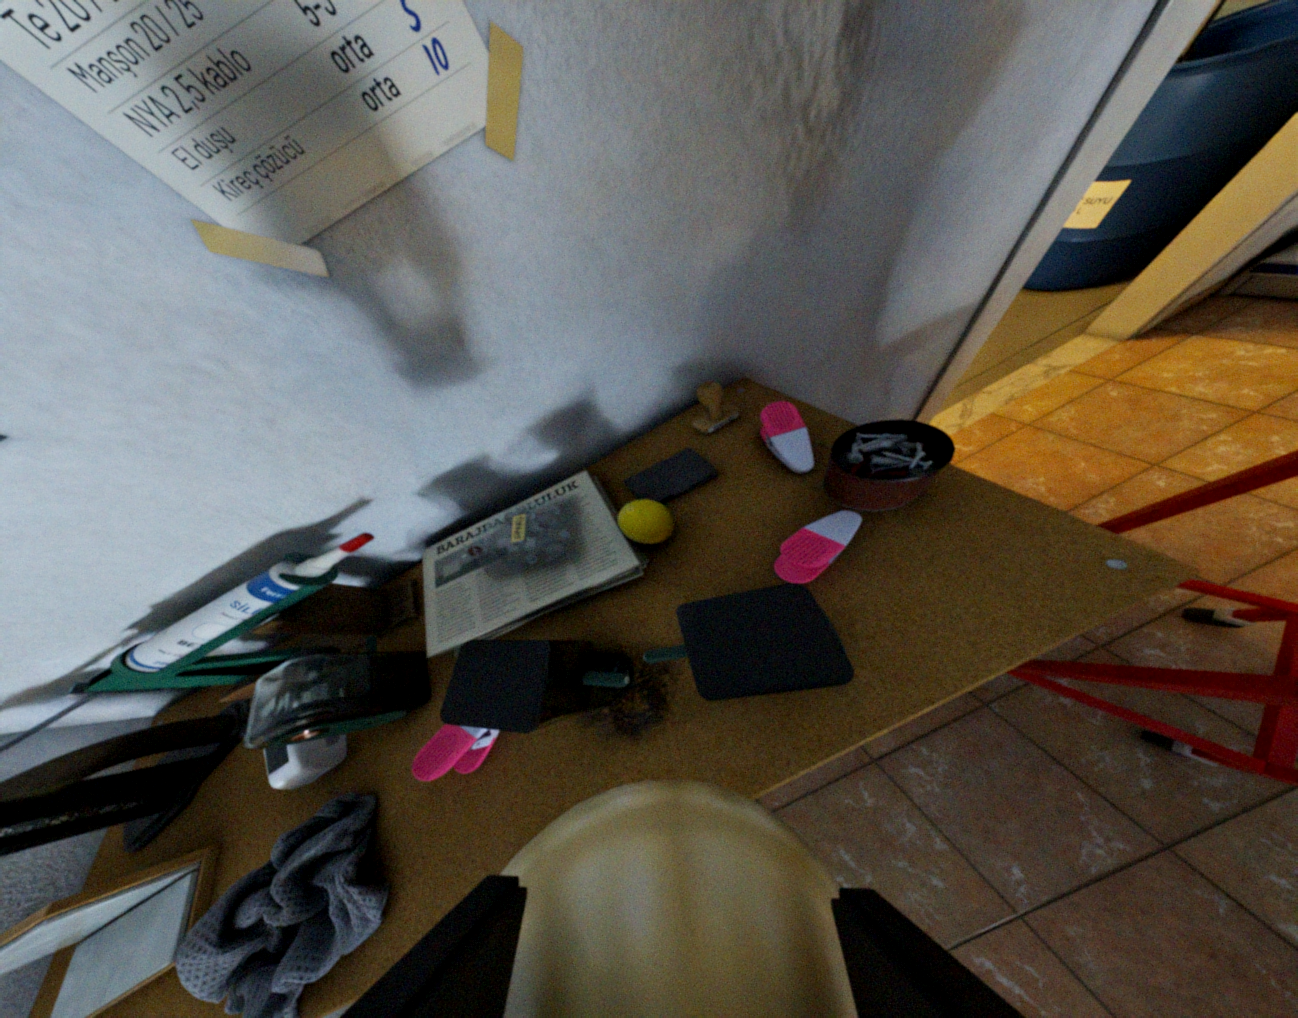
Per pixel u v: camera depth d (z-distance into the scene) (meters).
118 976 0.299
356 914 0.258
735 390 0.464
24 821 0.331
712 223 0.308
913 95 0.294
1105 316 1.146
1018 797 0.706
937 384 0.779
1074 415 1.079
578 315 0.323
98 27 0.143
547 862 0.063
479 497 0.460
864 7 0.237
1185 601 0.775
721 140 0.263
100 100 0.155
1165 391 1.025
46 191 0.167
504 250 0.260
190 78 0.159
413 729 0.351
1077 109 0.372
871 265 0.425
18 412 0.221
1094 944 0.590
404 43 0.175
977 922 0.642
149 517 0.305
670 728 0.270
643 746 0.270
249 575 0.402
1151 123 0.946
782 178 0.302
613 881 0.057
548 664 0.210
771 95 0.254
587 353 0.358
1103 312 1.143
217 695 0.496
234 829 0.361
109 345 0.215
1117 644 0.775
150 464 0.274
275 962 0.269
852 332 0.514
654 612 0.328
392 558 0.484
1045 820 0.678
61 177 0.166
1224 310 1.094
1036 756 0.727
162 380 0.238
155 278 0.202
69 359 0.212
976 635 0.236
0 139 0.153
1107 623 0.799
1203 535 0.824
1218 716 0.675
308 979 0.238
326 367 0.272
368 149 0.196
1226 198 0.838
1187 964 0.553
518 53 0.191
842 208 0.349
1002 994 0.594
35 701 0.417
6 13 0.134
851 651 0.256
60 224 0.175
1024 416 1.133
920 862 0.704
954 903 0.662
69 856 0.411
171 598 0.382
